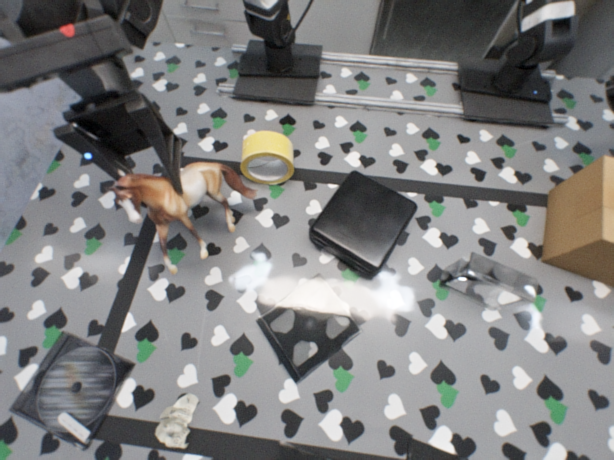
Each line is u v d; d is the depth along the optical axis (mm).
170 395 447
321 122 663
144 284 516
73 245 546
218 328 486
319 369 461
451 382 453
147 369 462
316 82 677
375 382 453
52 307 501
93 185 599
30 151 575
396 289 511
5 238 548
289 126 659
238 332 483
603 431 426
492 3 1184
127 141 358
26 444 423
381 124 660
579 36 1653
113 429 430
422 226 559
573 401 442
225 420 434
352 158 623
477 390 448
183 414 436
